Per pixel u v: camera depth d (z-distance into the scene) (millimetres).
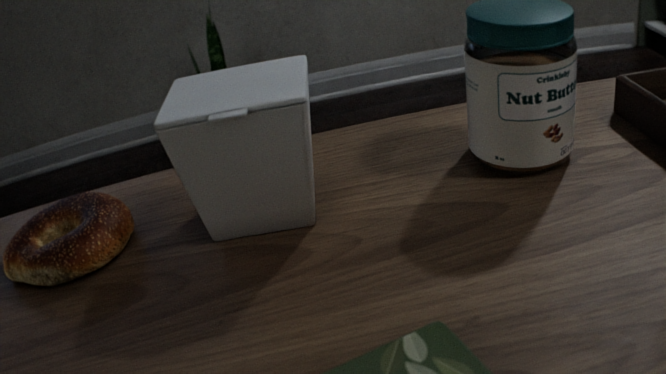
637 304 352
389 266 399
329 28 2331
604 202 431
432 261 399
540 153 450
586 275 375
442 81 2507
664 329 334
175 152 382
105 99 2249
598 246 395
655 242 392
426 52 2488
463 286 378
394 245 416
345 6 2292
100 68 2170
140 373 348
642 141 492
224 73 419
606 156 478
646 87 522
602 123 520
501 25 395
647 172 456
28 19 1965
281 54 2345
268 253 423
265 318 374
